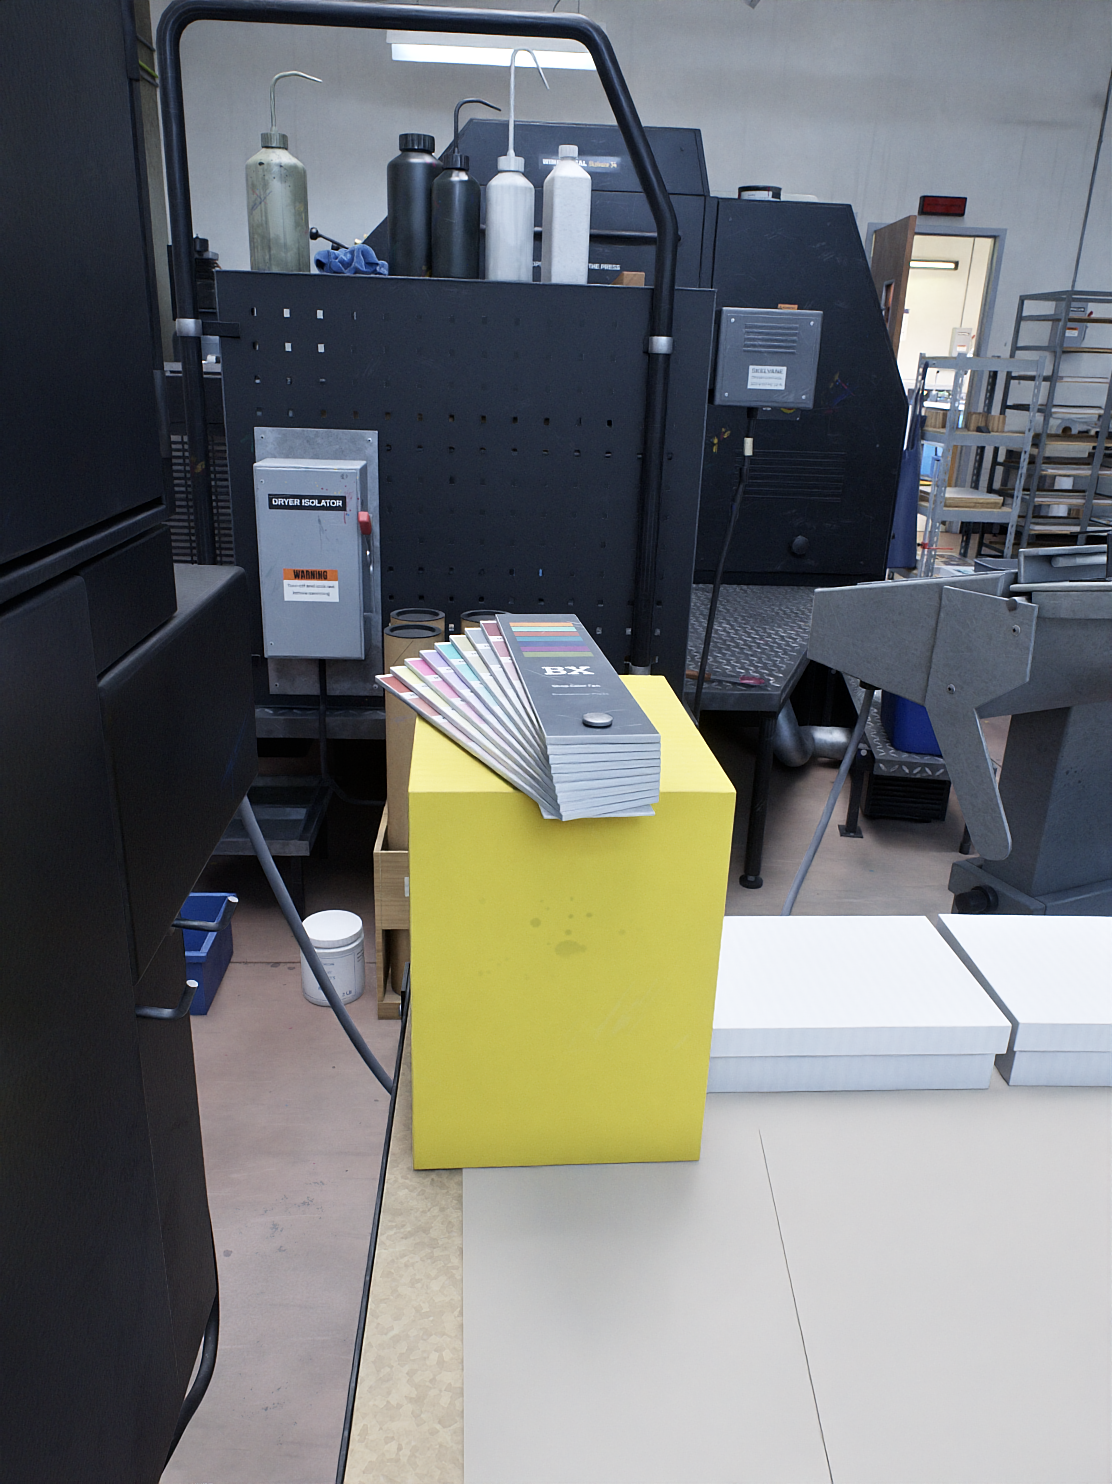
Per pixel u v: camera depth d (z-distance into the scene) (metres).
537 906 0.536
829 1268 0.531
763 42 7.232
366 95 7.229
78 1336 0.428
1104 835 1.193
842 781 1.189
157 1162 0.625
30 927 0.377
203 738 0.599
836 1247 0.543
